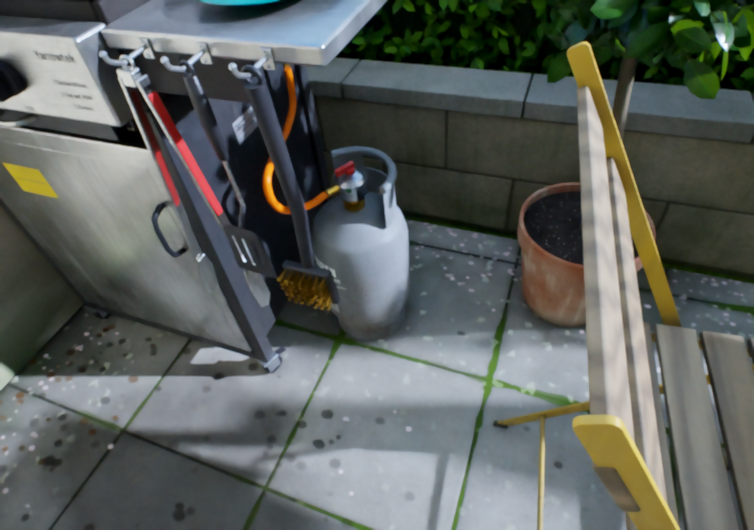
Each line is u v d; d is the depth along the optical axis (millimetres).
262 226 1054
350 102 1383
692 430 600
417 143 1400
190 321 1156
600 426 218
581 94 497
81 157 827
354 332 1265
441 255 1465
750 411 610
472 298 1341
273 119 543
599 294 318
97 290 1230
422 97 1278
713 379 644
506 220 1490
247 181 968
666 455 582
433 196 1520
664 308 705
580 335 1229
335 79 1353
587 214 374
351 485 1024
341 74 1371
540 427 985
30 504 1056
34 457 1130
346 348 1264
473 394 1143
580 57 486
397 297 1165
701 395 630
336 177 996
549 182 1333
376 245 1027
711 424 603
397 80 1316
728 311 1240
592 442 230
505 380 1161
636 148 1178
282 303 1213
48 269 1323
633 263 496
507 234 1529
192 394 1209
